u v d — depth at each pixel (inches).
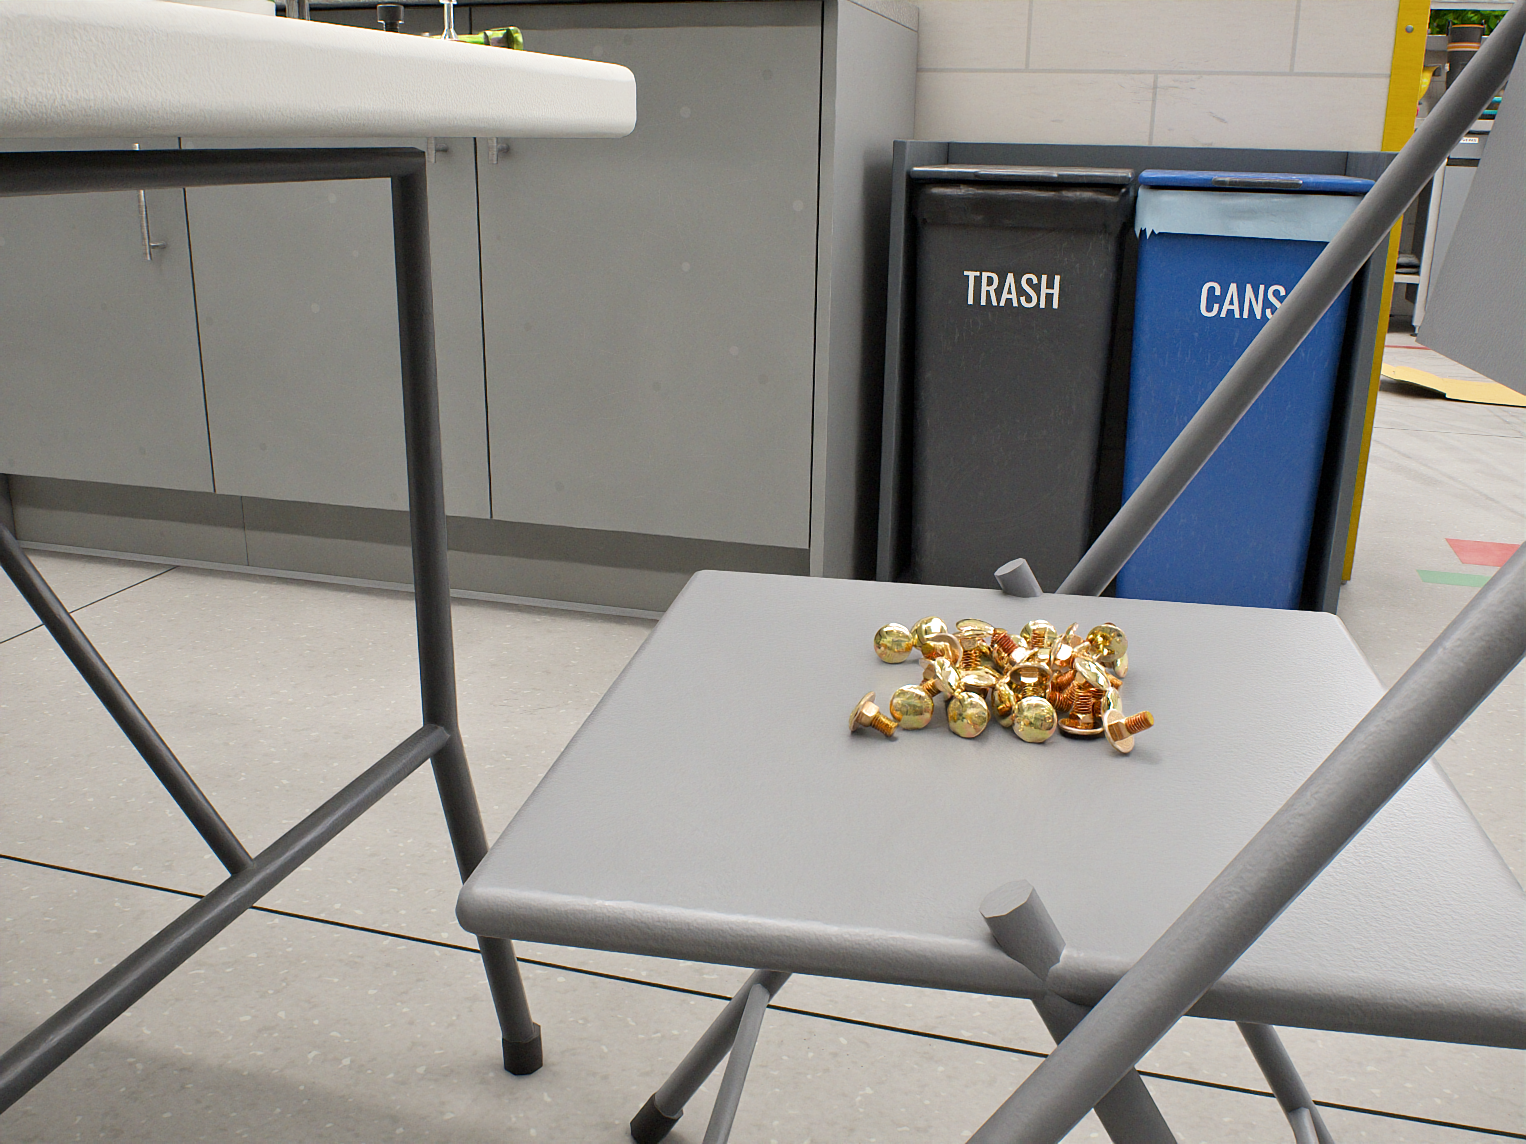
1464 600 86.48
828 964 17.70
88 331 83.61
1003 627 28.92
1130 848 19.87
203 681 70.81
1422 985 16.64
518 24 70.52
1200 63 82.66
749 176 69.47
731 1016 36.82
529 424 76.96
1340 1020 16.67
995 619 29.40
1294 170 82.21
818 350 71.09
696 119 69.38
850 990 45.79
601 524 77.50
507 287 74.94
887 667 26.62
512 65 27.42
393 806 57.93
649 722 23.94
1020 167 78.90
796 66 67.24
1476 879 19.07
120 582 86.28
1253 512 75.02
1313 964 17.04
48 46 15.89
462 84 25.50
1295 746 23.34
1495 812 58.49
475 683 71.17
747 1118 39.64
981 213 73.90
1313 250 70.01
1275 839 15.24
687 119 69.51
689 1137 38.83
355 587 85.99
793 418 72.53
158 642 76.15
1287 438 73.29
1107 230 72.40
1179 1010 15.96
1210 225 70.75
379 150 31.03
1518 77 25.88
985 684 24.05
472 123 26.16
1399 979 16.74
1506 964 17.04
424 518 34.95
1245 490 74.77
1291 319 29.09
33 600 28.56
